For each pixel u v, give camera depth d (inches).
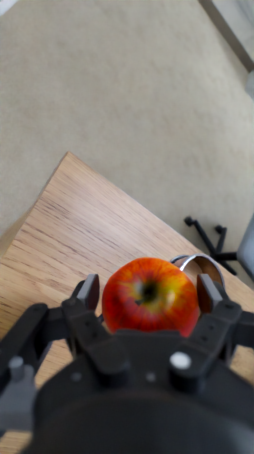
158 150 57.49
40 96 43.07
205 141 68.55
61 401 3.19
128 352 3.97
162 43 64.67
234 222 70.25
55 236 10.91
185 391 3.15
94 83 50.12
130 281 6.57
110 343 3.73
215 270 14.94
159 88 61.16
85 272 11.44
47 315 5.28
